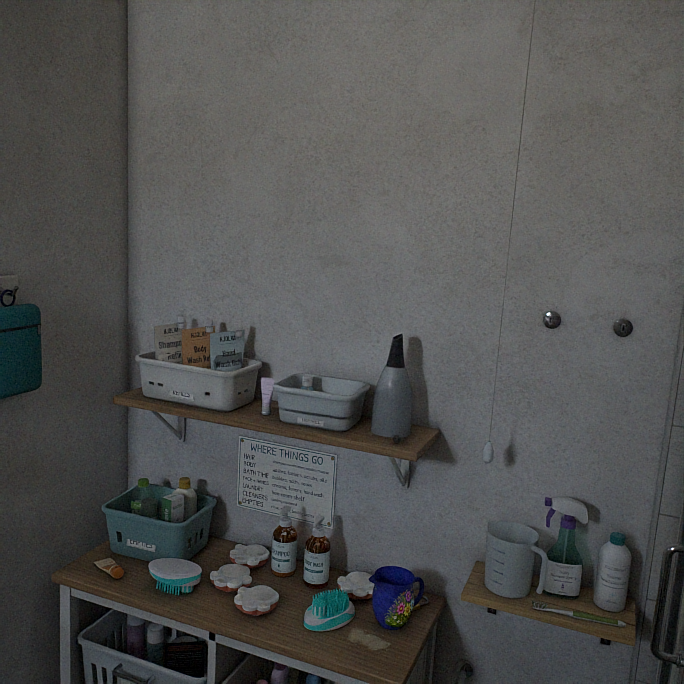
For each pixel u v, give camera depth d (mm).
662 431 1537
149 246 1985
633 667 1629
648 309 1511
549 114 1528
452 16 1576
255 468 1957
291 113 1759
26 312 1612
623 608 1554
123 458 2112
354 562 1883
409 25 1615
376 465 1815
